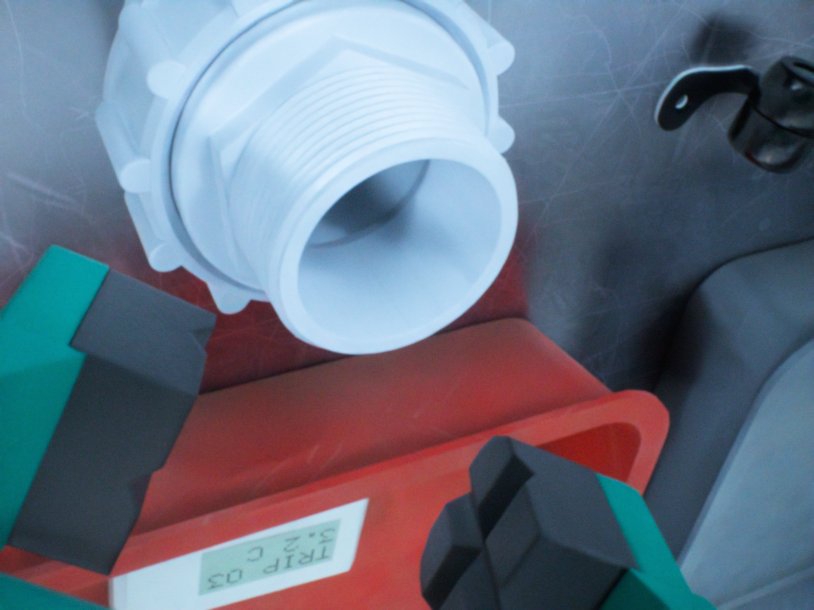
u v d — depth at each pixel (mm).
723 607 608
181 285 262
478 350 309
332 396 288
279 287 155
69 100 214
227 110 162
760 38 294
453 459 263
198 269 186
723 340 348
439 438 274
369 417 281
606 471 324
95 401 66
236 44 161
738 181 336
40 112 213
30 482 68
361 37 164
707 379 361
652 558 78
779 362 324
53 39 204
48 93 211
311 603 393
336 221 203
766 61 302
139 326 71
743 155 286
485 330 318
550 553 74
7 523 68
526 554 74
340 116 153
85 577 229
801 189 355
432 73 171
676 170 318
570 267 328
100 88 215
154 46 159
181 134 166
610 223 321
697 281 366
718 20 282
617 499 85
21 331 62
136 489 70
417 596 428
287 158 152
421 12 172
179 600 323
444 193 184
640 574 75
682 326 372
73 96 214
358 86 157
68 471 68
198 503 251
